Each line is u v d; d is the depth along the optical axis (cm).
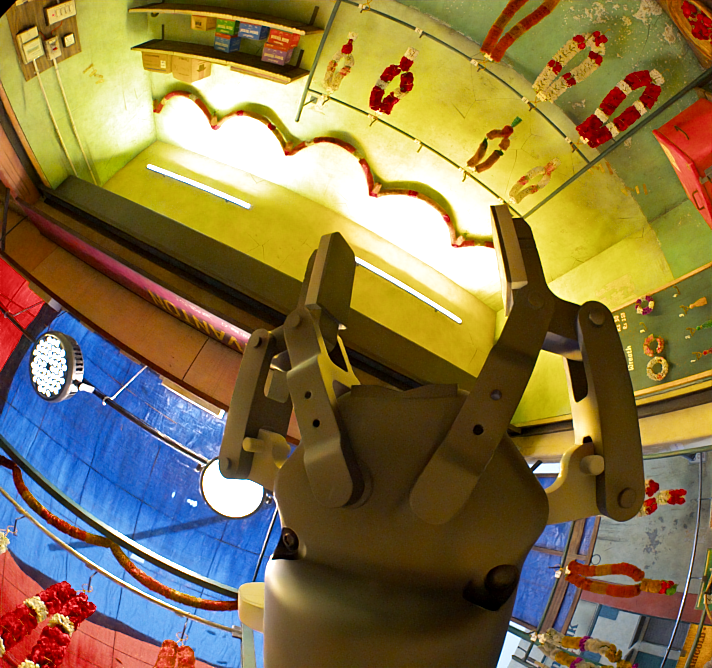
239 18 68.0
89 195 109.6
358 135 150.9
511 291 7.9
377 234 229.2
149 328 125.4
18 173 60.9
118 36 58.7
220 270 136.2
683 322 79.7
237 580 109.7
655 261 103.7
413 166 161.2
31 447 79.5
